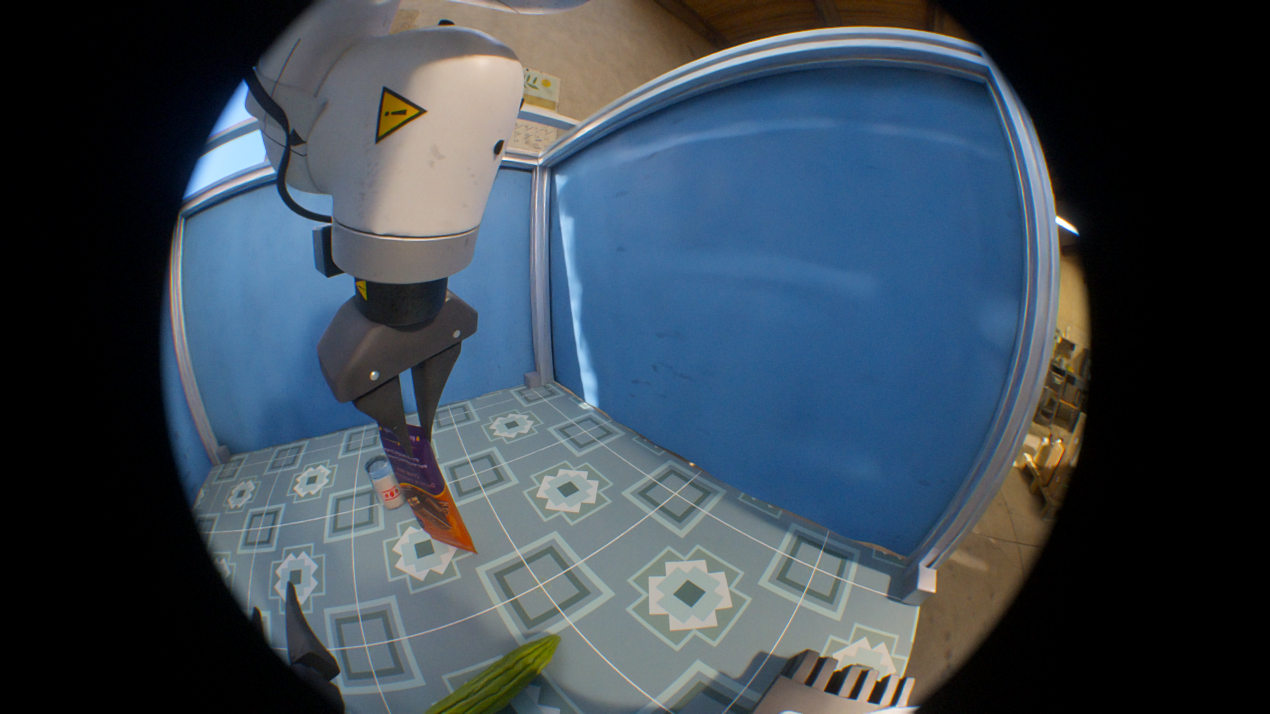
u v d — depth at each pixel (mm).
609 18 670
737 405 360
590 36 669
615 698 95
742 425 358
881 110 130
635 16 741
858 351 232
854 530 228
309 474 241
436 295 113
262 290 207
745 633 152
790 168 241
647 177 408
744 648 135
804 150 220
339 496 238
